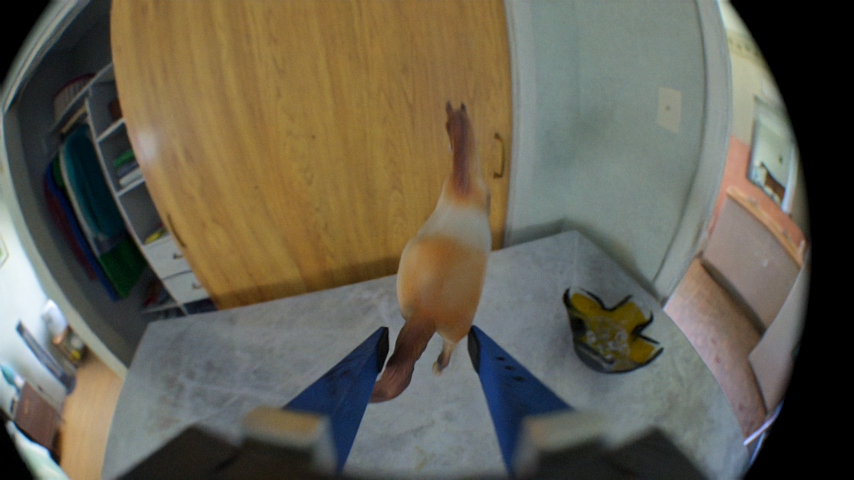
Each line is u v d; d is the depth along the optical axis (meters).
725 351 0.533
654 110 0.360
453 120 0.176
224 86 0.455
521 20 0.448
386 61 0.514
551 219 0.886
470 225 0.148
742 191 0.638
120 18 0.197
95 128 0.552
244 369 0.497
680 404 0.215
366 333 0.557
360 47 0.483
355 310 0.618
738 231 0.653
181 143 0.494
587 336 0.400
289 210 0.680
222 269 0.730
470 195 0.161
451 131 0.194
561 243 0.706
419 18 0.458
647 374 0.310
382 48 0.493
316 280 0.833
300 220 0.704
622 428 0.254
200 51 0.381
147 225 1.000
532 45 0.495
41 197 0.422
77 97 0.411
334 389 0.079
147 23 0.262
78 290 0.639
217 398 0.431
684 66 0.195
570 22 0.456
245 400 0.431
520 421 0.056
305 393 0.075
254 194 0.630
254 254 0.729
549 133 0.679
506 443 0.063
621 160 0.545
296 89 0.510
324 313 0.622
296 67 0.479
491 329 0.513
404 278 0.138
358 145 0.624
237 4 0.339
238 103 0.490
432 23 0.469
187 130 0.482
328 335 0.564
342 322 0.592
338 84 0.526
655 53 0.261
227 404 0.420
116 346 0.834
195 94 0.439
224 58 0.414
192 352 0.539
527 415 0.055
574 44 0.503
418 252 0.137
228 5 0.333
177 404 0.405
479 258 0.132
